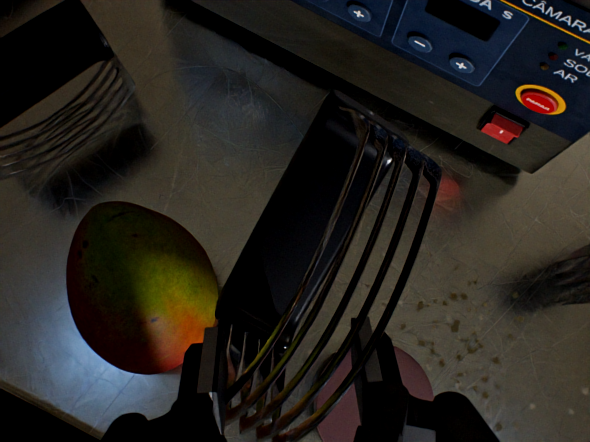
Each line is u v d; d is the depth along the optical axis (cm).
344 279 56.9
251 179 58.0
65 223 56.7
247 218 57.4
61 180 57.2
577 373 56.5
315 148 31.6
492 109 49.6
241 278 33.5
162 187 57.5
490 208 58.4
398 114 59.4
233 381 29.5
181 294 45.3
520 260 57.8
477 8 40.3
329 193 32.3
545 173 59.1
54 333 55.2
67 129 57.4
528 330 56.9
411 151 26.1
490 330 56.8
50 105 58.2
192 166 57.9
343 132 31.4
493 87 47.2
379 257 57.4
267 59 59.7
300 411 24.6
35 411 62.1
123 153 57.8
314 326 56.2
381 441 19.8
